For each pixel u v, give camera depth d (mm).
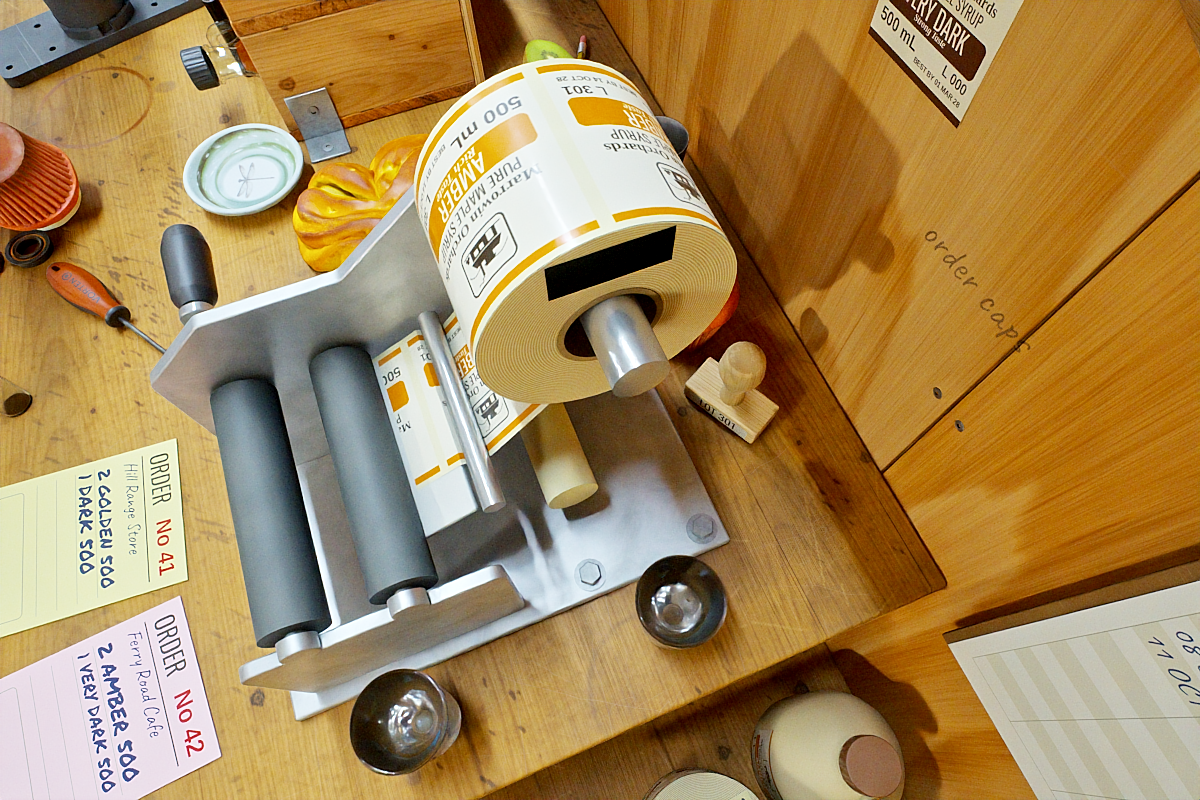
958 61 294
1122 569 308
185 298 346
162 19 656
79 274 511
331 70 554
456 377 362
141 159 590
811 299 485
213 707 413
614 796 642
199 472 474
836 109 384
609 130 252
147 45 648
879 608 437
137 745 403
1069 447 312
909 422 424
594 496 458
